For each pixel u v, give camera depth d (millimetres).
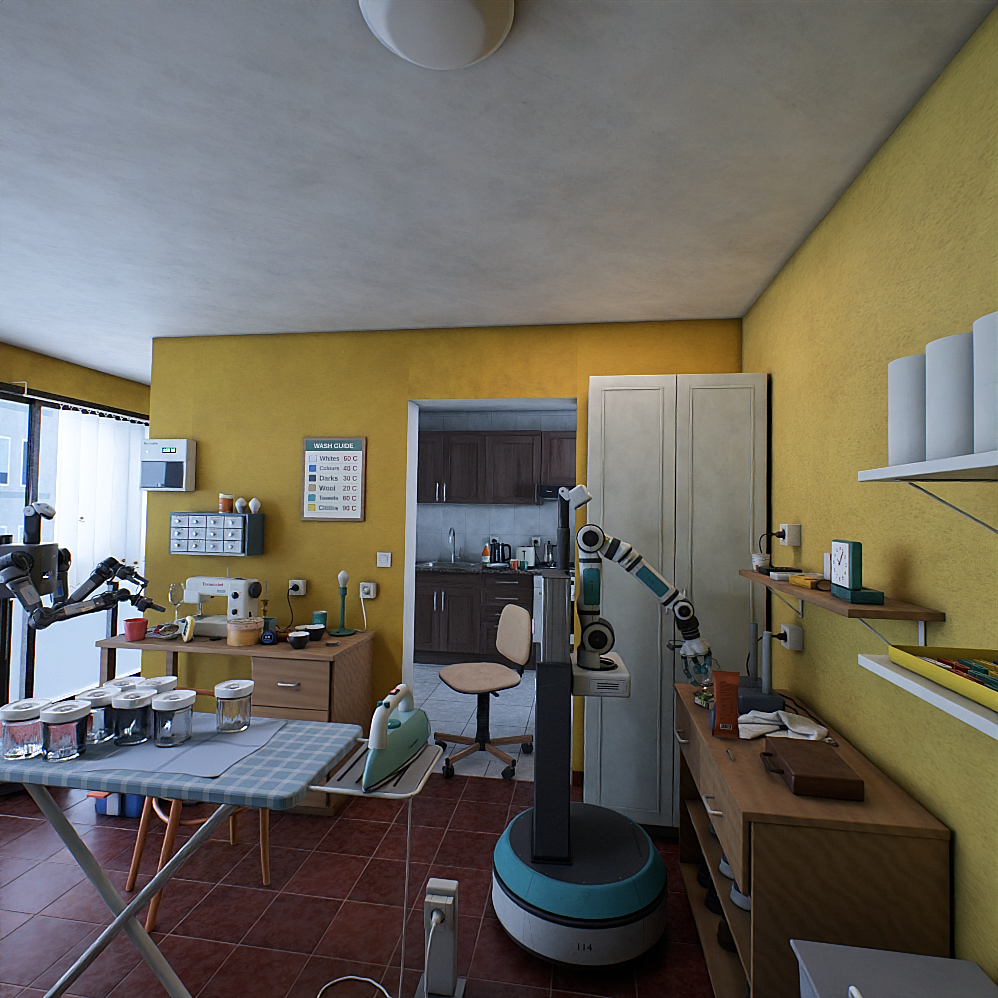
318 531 3181
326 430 3193
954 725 1203
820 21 1148
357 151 1589
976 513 1143
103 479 4155
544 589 1902
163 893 2052
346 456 3156
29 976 1682
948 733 1222
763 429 2395
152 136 1539
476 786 2891
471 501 5315
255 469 3251
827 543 1838
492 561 5324
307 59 1267
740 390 2413
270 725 1400
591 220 1942
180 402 3337
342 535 3159
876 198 1554
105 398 4297
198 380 3323
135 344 3526
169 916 1938
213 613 3262
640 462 2467
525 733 3594
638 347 2947
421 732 1289
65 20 1175
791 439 2169
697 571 2417
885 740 1474
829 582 1573
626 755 2437
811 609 1960
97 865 1320
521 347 3040
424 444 5409
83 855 1314
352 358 3183
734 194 1770
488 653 4995
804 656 2016
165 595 3312
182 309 2886
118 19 1171
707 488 2421
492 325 3053
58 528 3831
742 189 1742
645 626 2442
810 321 2000
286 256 2259
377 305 2783
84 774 1131
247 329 3192
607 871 1815
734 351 2874
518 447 5272
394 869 2212
